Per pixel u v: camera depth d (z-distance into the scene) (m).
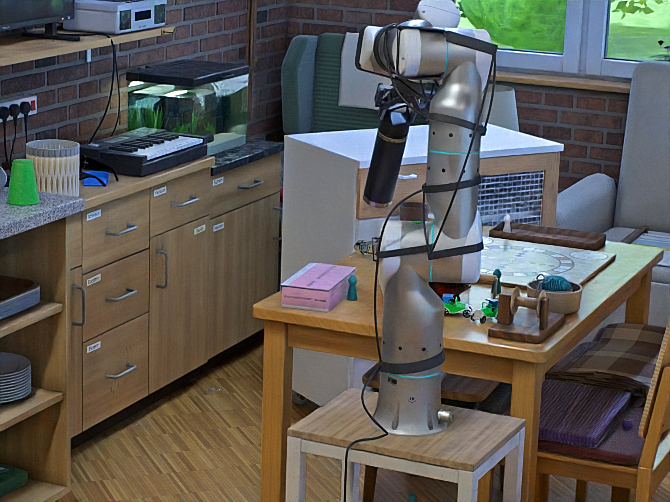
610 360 4.427
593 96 6.515
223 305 5.842
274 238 6.131
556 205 5.456
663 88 6.181
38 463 4.579
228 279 5.851
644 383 4.236
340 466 5.099
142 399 5.516
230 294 5.880
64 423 4.517
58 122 5.509
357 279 4.308
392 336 3.454
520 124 6.653
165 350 5.478
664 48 6.387
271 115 6.939
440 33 3.366
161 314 5.422
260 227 6.028
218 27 6.418
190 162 5.478
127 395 5.290
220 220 5.739
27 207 4.243
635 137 6.221
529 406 3.831
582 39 6.596
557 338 3.870
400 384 3.465
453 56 3.359
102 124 5.753
